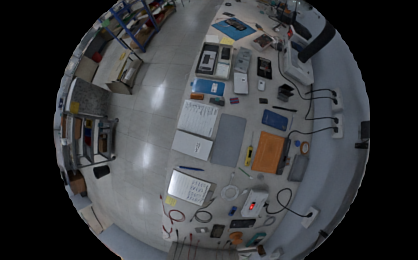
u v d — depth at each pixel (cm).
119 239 74.8
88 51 81.0
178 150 44.5
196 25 132.5
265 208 44.8
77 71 62.5
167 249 113.8
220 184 45.6
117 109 126.0
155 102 126.3
